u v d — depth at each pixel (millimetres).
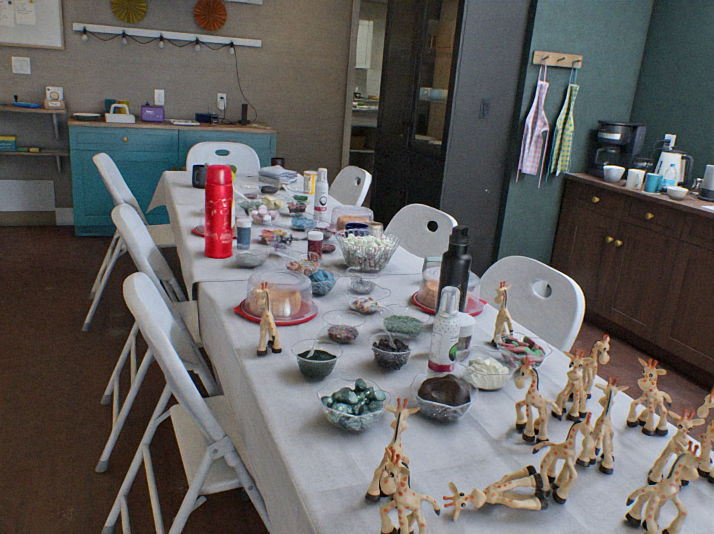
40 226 4797
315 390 1214
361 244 1924
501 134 3636
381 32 10133
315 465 985
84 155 4401
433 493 942
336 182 3517
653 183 3226
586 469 1032
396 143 4147
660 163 3360
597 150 3674
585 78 3654
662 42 3616
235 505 1957
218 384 2330
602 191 3539
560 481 964
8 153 4420
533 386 1084
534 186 3764
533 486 915
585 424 908
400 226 2612
